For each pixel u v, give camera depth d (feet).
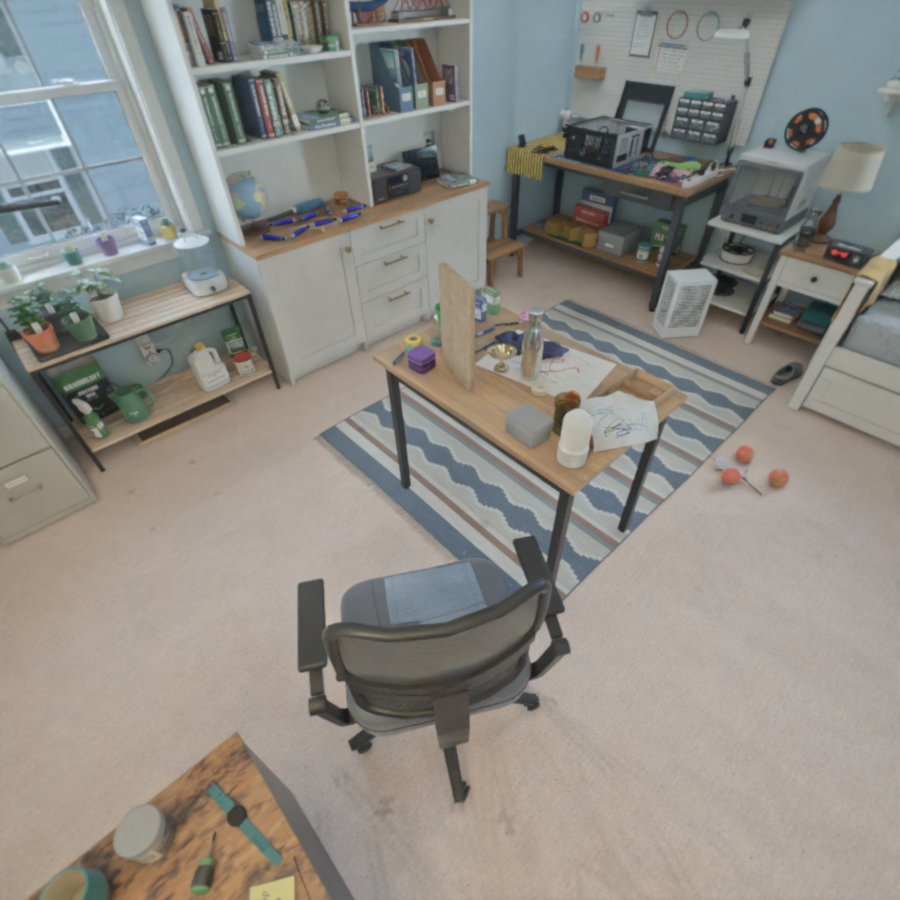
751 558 6.917
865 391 8.226
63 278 7.723
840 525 7.293
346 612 4.723
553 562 5.663
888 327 7.731
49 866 4.654
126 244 8.325
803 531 7.227
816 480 7.927
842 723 5.410
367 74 9.258
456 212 10.562
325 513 7.612
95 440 8.200
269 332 9.451
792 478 7.966
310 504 7.745
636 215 13.190
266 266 8.332
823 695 5.618
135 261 8.260
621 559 6.940
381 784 5.077
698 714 5.499
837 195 9.219
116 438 8.227
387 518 7.523
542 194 14.264
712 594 6.534
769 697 5.613
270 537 7.307
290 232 8.783
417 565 6.925
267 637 6.214
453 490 7.880
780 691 5.657
